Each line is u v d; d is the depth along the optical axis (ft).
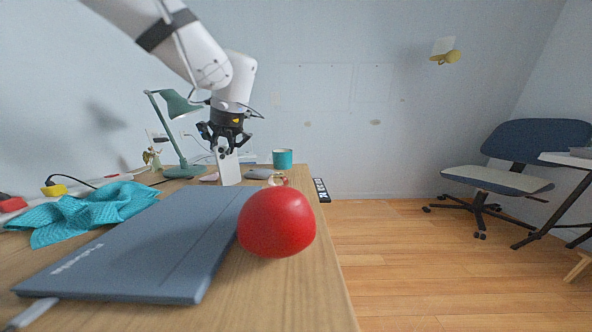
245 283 0.740
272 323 0.597
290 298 0.678
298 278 0.761
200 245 0.881
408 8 3.582
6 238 1.026
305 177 1.986
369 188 5.377
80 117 1.877
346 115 4.451
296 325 0.591
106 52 2.155
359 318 2.278
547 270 2.950
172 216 1.136
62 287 0.670
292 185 1.764
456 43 3.849
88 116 1.951
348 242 3.631
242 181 1.881
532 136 3.801
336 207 5.000
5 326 0.595
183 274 0.721
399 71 4.058
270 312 0.631
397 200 5.380
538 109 4.017
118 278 0.705
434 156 4.969
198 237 0.939
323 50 3.859
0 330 0.584
